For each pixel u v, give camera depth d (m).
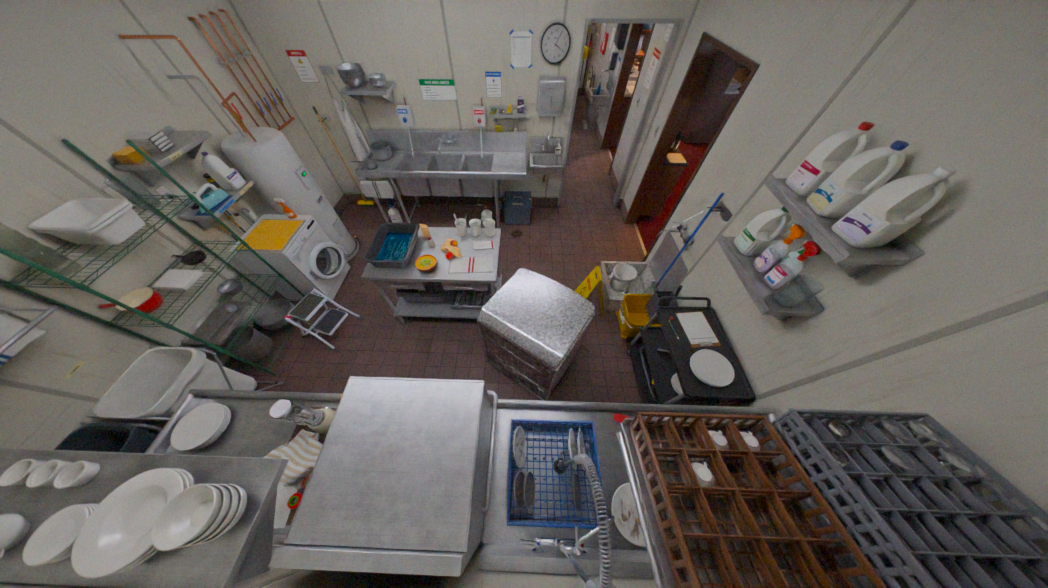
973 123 0.942
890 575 0.706
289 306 3.019
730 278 2.014
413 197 4.303
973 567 0.691
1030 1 0.841
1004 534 0.749
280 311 2.980
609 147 5.520
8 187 1.492
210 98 2.438
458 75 2.988
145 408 1.981
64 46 1.661
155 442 1.521
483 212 3.889
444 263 2.382
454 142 3.488
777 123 1.672
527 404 1.642
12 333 1.436
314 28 2.711
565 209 4.304
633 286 3.325
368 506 0.968
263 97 2.830
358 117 3.370
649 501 0.911
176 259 2.210
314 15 2.635
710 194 2.253
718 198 2.014
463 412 1.155
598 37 5.718
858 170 1.097
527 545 1.316
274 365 2.774
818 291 1.418
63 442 1.637
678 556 0.795
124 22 1.906
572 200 4.447
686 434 1.084
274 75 3.043
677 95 2.760
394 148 3.624
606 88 5.093
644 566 1.094
